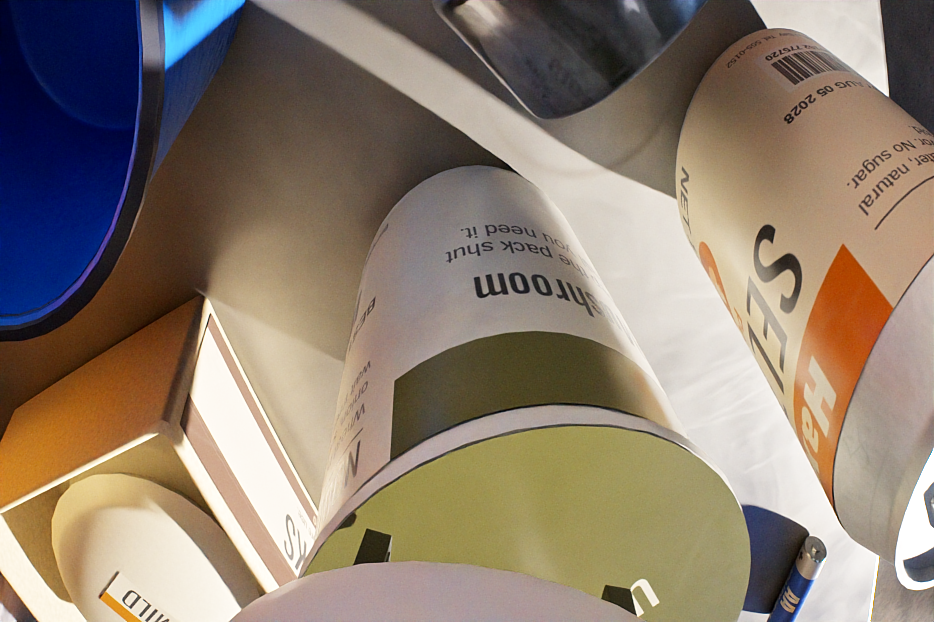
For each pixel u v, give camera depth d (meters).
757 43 0.161
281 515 0.207
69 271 0.109
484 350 0.116
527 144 0.189
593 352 0.119
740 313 0.152
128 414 0.164
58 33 0.150
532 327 0.121
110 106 0.163
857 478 0.105
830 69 0.141
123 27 0.154
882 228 0.104
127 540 0.177
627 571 0.112
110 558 0.178
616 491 0.103
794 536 0.288
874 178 0.110
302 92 0.175
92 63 0.156
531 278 0.136
